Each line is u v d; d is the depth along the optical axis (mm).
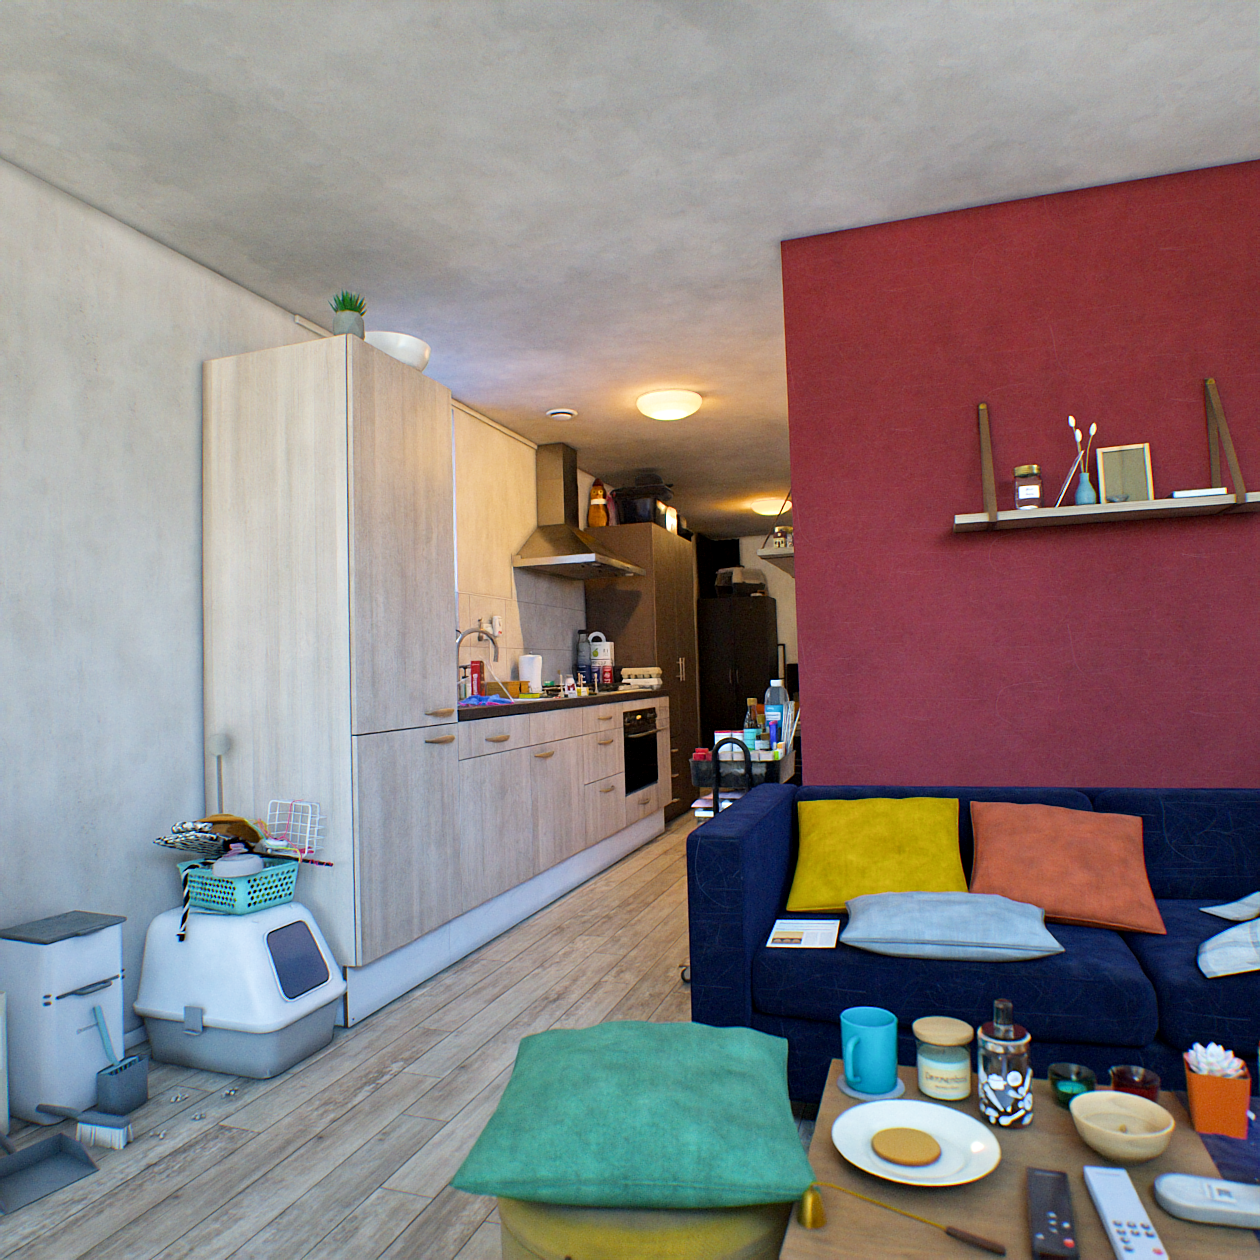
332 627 2678
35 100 2033
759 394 4494
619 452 5609
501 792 3496
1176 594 2459
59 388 2397
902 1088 1259
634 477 6347
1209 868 2140
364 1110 2116
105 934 2206
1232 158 2418
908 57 1994
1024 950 1716
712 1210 1051
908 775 2682
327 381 2716
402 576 2904
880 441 2743
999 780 2597
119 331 2589
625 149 2335
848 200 2623
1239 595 2407
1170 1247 891
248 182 2425
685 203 2619
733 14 1849
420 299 3237
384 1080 2275
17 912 2221
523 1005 2779
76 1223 1669
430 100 2105
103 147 2231
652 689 5706
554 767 3989
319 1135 2000
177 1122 2067
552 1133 1057
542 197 2562
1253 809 2133
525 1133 1065
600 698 4558
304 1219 1680
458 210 2619
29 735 2277
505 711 3546
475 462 4650
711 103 2149
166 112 2104
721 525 8586
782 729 3072
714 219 2719
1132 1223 905
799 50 1965
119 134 2181
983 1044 1167
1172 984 1645
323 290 3131
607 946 3361
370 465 2760
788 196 2593
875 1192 1016
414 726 2932
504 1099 1158
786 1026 1880
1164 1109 1173
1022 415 2609
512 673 4937
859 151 2369
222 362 2859
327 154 2309
